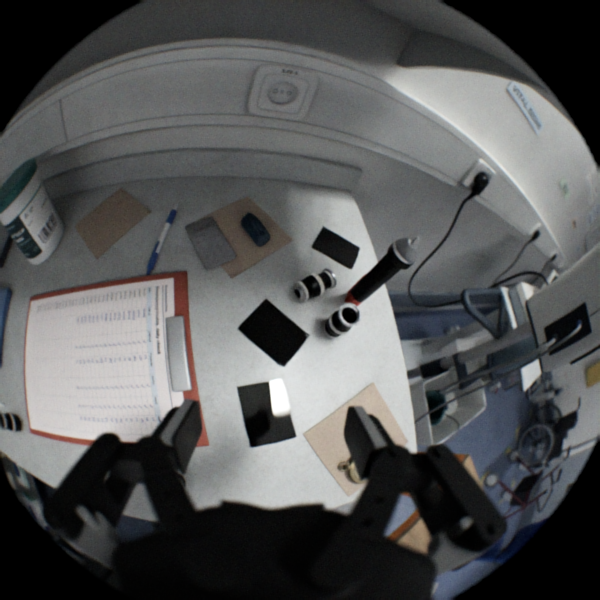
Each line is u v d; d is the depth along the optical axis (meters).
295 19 0.132
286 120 0.270
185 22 0.100
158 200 0.342
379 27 0.130
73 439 0.162
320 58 0.186
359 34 0.152
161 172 0.350
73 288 0.239
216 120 0.251
